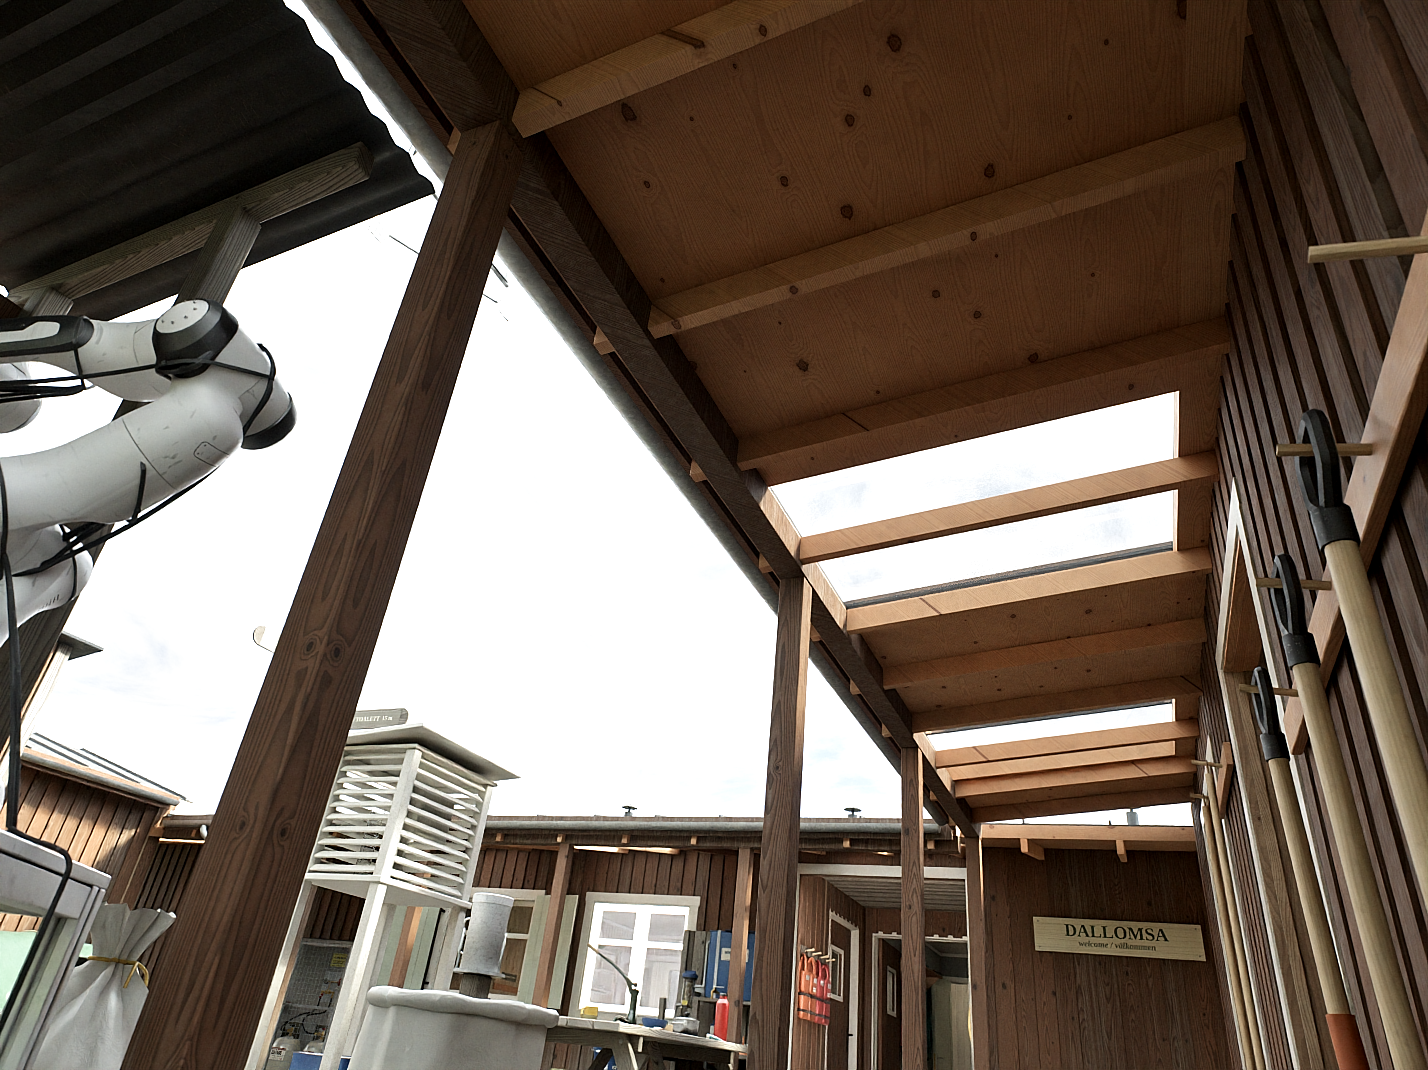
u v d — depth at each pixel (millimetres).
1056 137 1925
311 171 1952
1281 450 1205
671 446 2755
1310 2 1340
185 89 1857
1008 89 1836
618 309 2178
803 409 2657
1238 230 2060
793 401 2628
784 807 2851
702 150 1950
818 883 8663
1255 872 3166
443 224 1649
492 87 1744
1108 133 1918
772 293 2166
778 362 2493
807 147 1944
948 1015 12771
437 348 1512
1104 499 2883
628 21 1723
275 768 1146
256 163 1987
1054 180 1982
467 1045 1825
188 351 1158
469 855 3430
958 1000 14184
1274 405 1873
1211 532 3143
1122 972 6821
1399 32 1007
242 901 1072
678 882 9352
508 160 1776
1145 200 2057
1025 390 2462
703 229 2122
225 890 1080
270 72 1824
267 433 1274
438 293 1543
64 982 1094
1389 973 1192
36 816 8499
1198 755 4881
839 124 1899
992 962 7170
